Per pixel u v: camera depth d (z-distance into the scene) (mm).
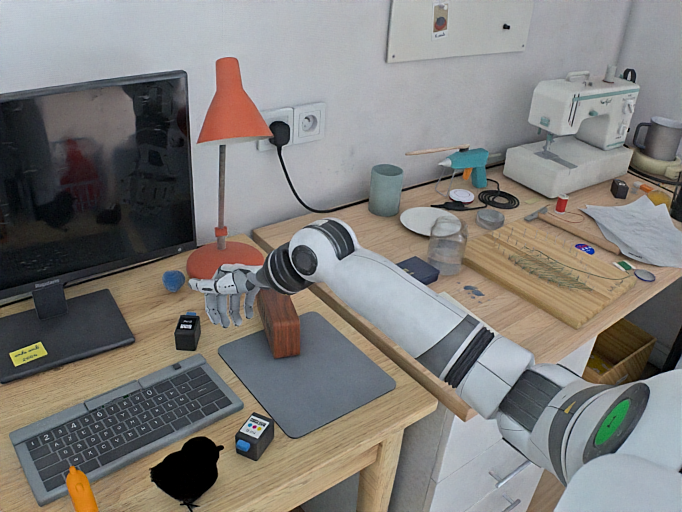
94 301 960
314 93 1193
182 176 895
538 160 1476
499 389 582
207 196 1145
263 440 724
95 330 896
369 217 1319
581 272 1143
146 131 827
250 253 1114
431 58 1338
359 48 1210
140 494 665
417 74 1347
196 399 790
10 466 676
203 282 788
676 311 1951
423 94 1389
